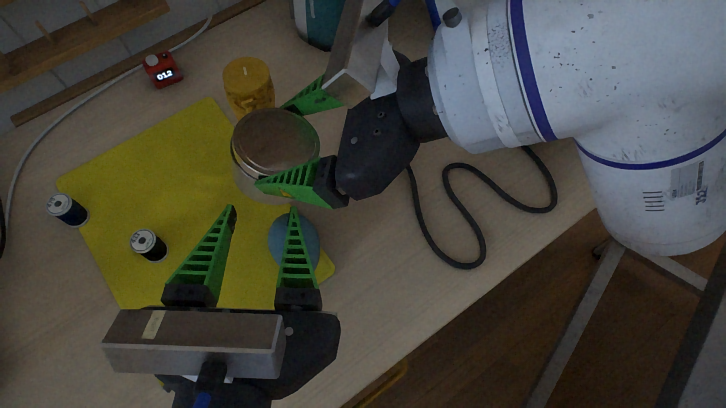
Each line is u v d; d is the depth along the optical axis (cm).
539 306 128.8
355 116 35.2
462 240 58.1
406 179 61.5
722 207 34.0
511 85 27.0
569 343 111.5
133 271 56.2
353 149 33.3
